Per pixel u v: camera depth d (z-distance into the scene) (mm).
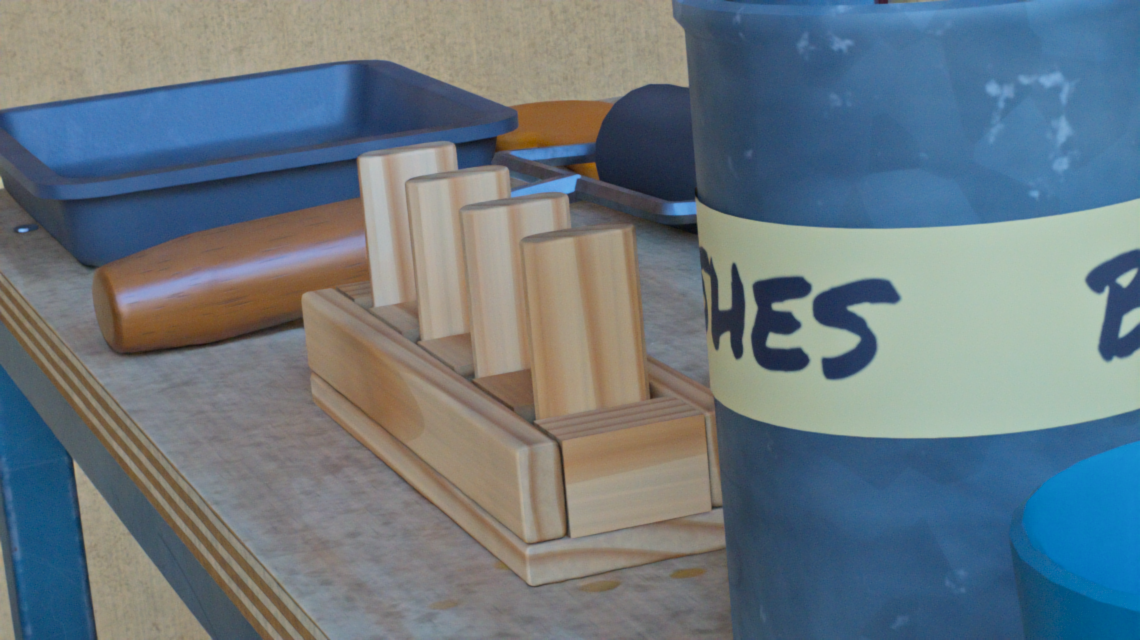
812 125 405
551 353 527
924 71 396
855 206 404
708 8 413
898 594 416
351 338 608
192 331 706
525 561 515
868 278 406
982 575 413
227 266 705
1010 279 402
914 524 413
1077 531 344
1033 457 409
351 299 638
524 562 515
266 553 549
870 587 418
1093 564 346
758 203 415
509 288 560
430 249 591
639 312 532
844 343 410
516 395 544
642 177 782
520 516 513
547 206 559
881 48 397
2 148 865
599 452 514
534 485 511
